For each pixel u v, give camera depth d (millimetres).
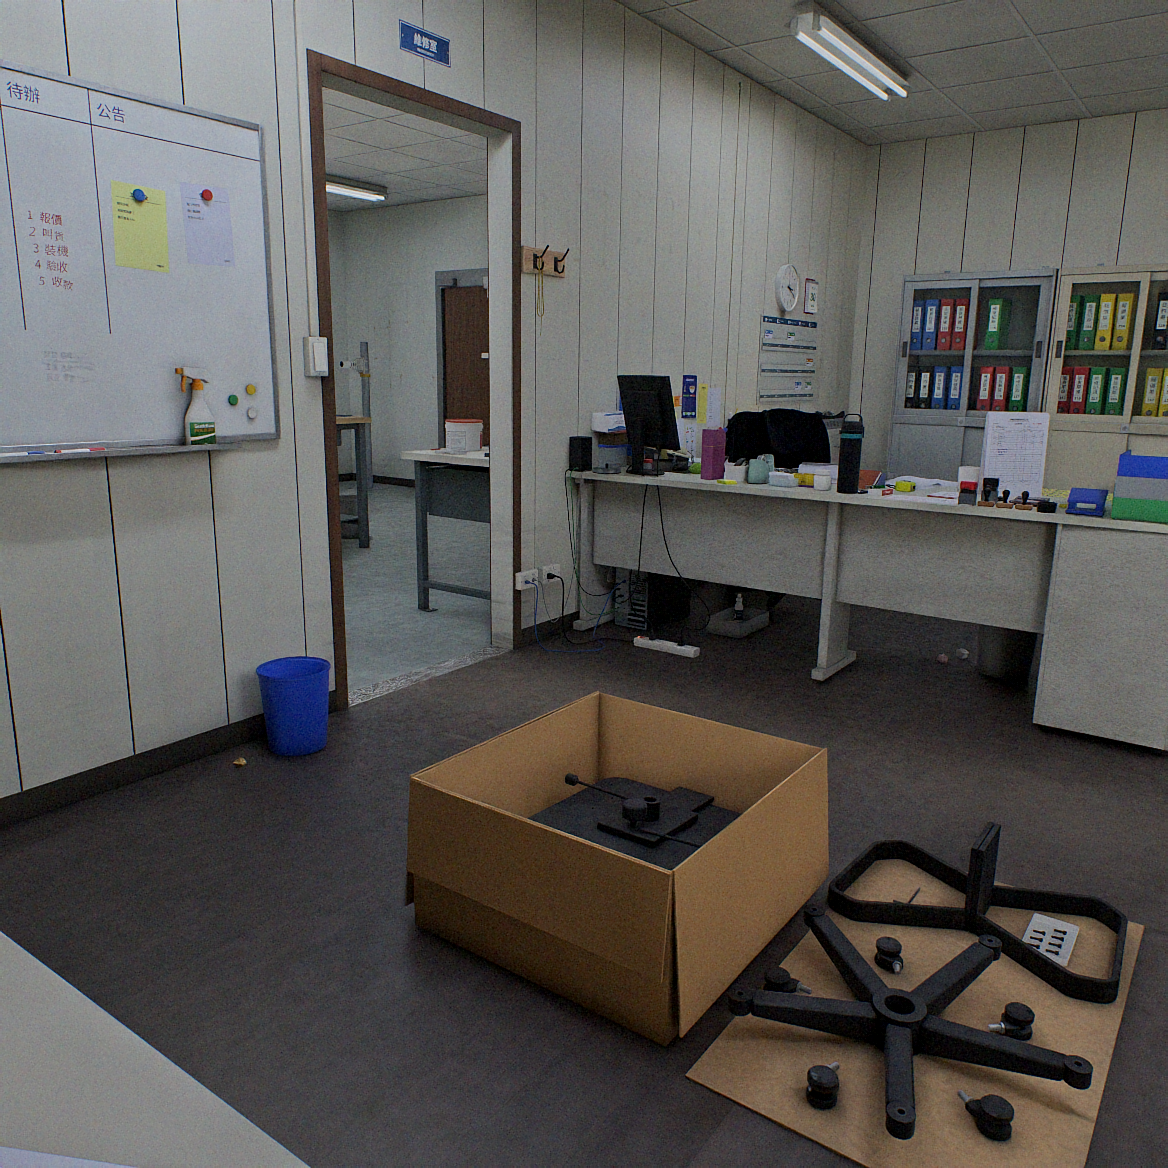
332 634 3218
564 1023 1725
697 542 3955
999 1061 1563
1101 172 5667
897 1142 1461
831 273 6229
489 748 2142
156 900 2102
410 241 9017
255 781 2713
